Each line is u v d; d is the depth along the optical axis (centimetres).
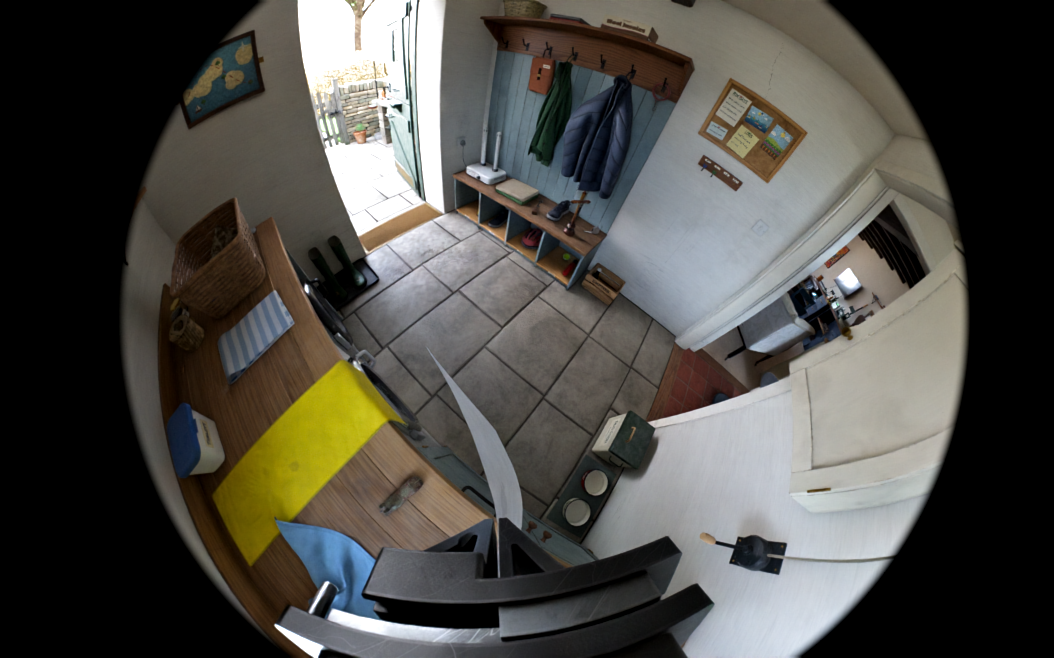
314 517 25.9
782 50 38.0
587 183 145.2
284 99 48.7
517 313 174.0
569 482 117.3
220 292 33.0
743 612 19.4
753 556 28.7
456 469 76.1
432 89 120.2
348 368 45.7
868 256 200.9
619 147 112.1
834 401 30.8
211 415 23.8
